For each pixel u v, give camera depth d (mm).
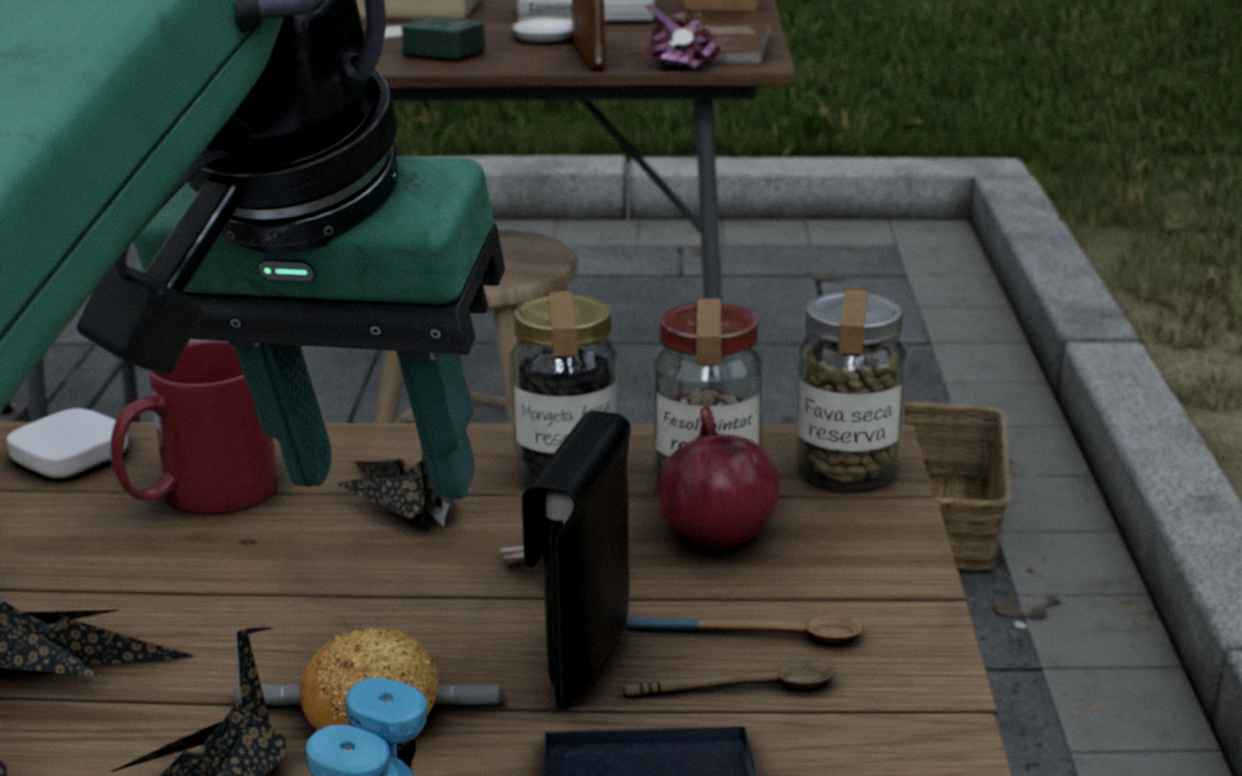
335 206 536
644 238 4084
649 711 971
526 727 956
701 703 975
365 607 1077
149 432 1321
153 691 991
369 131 528
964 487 2865
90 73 397
